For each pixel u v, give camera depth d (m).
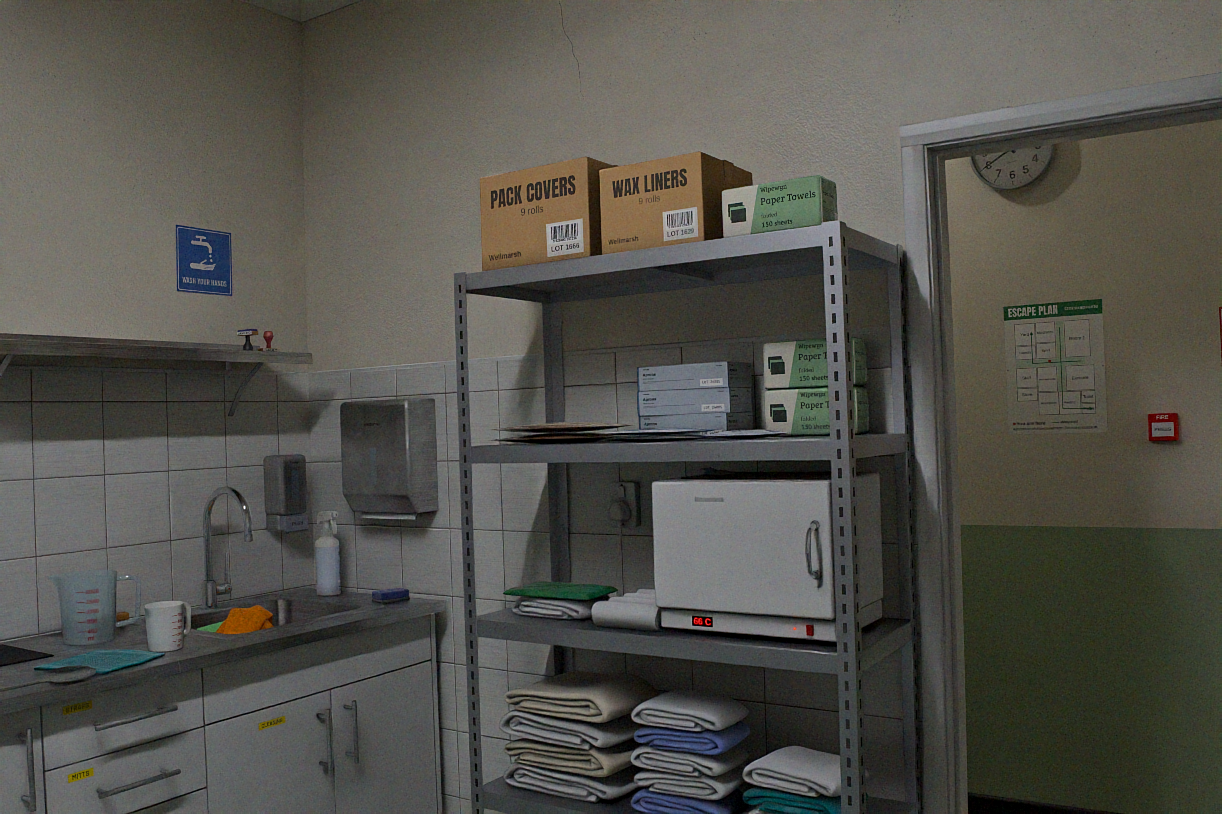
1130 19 2.140
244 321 3.292
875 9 2.441
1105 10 2.166
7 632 2.621
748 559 2.195
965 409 3.653
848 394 2.063
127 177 2.964
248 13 3.339
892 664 2.419
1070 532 3.463
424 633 3.090
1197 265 3.251
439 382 3.175
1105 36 2.167
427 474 3.139
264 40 3.391
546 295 2.920
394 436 3.105
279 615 3.199
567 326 2.924
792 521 2.141
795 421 2.398
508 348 3.037
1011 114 2.261
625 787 2.487
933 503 2.361
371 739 2.894
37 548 2.699
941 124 2.345
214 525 3.164
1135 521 3.353
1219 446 3.219
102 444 2.868
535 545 2.980
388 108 3.299
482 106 3.090
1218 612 3.219
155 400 3.012
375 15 3.332
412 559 3.238
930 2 2.370
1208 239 3.233
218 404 3.194
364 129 3.357
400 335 3.270
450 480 3.152
